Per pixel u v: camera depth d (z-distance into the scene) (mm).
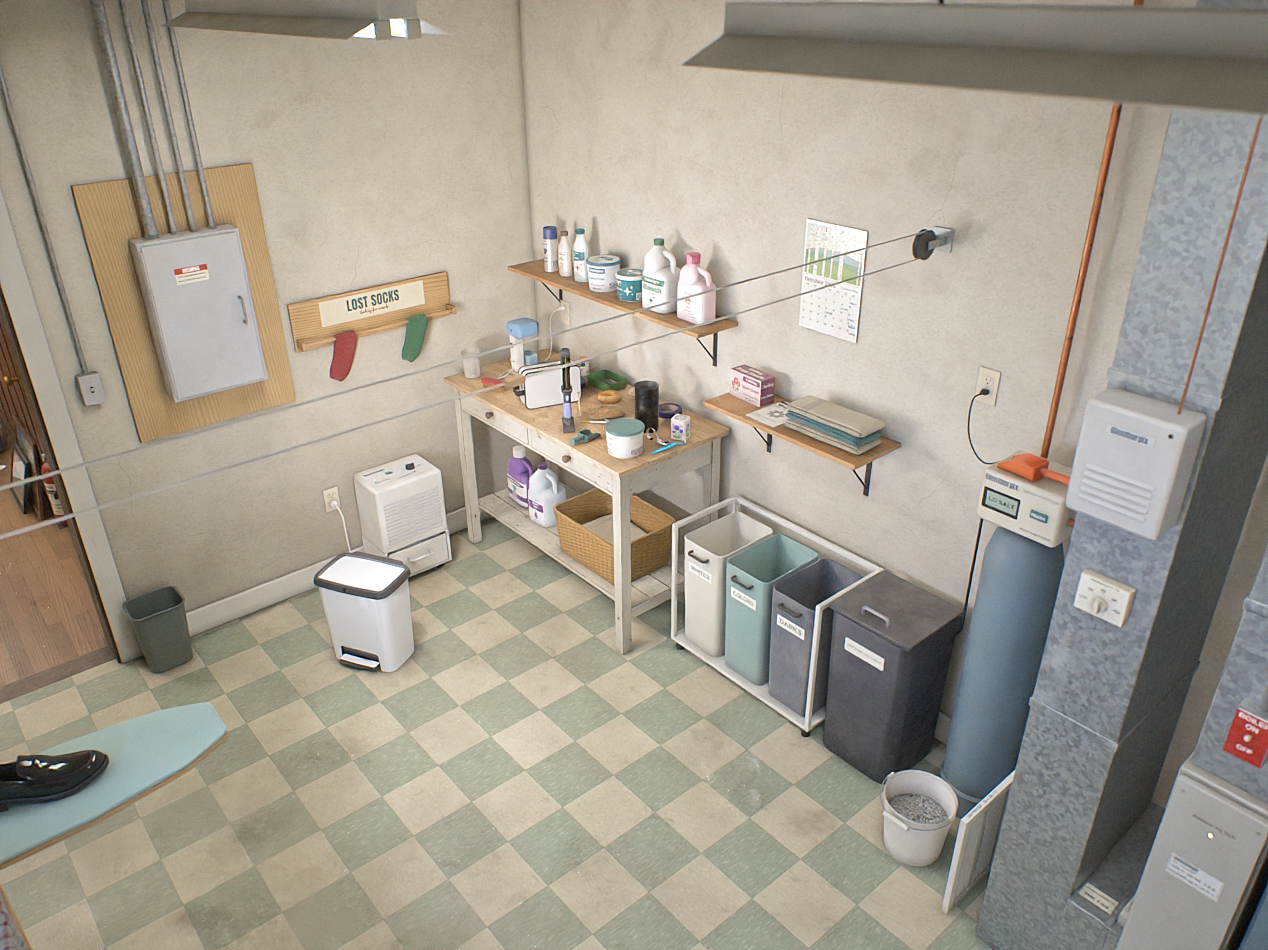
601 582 4141
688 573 3863
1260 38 804
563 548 4350
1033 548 2750
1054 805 2462
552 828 3217
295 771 3461
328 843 3169
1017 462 2668
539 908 2939
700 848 3137
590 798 3334
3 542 4908
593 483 3813
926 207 2940
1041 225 2678
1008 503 2714
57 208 3304
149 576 3980
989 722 3022
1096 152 2503
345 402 4296
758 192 3446
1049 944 2620
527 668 3968
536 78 4238
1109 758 2292
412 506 4381
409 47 3921
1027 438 2916
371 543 4469
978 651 2961
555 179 4358
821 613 3305
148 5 3215
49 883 3033
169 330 3566
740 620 3695
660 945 2822
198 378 3699
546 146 4334
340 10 2034
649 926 2879
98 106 3278
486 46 4141
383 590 3761
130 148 3317
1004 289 2824
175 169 3506
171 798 3350
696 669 3951
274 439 4134
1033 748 2458
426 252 4300
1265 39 802
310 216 3897
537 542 4441
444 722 3684
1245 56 817
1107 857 2614
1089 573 2162
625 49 3747
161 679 3927
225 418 3939
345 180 3940
